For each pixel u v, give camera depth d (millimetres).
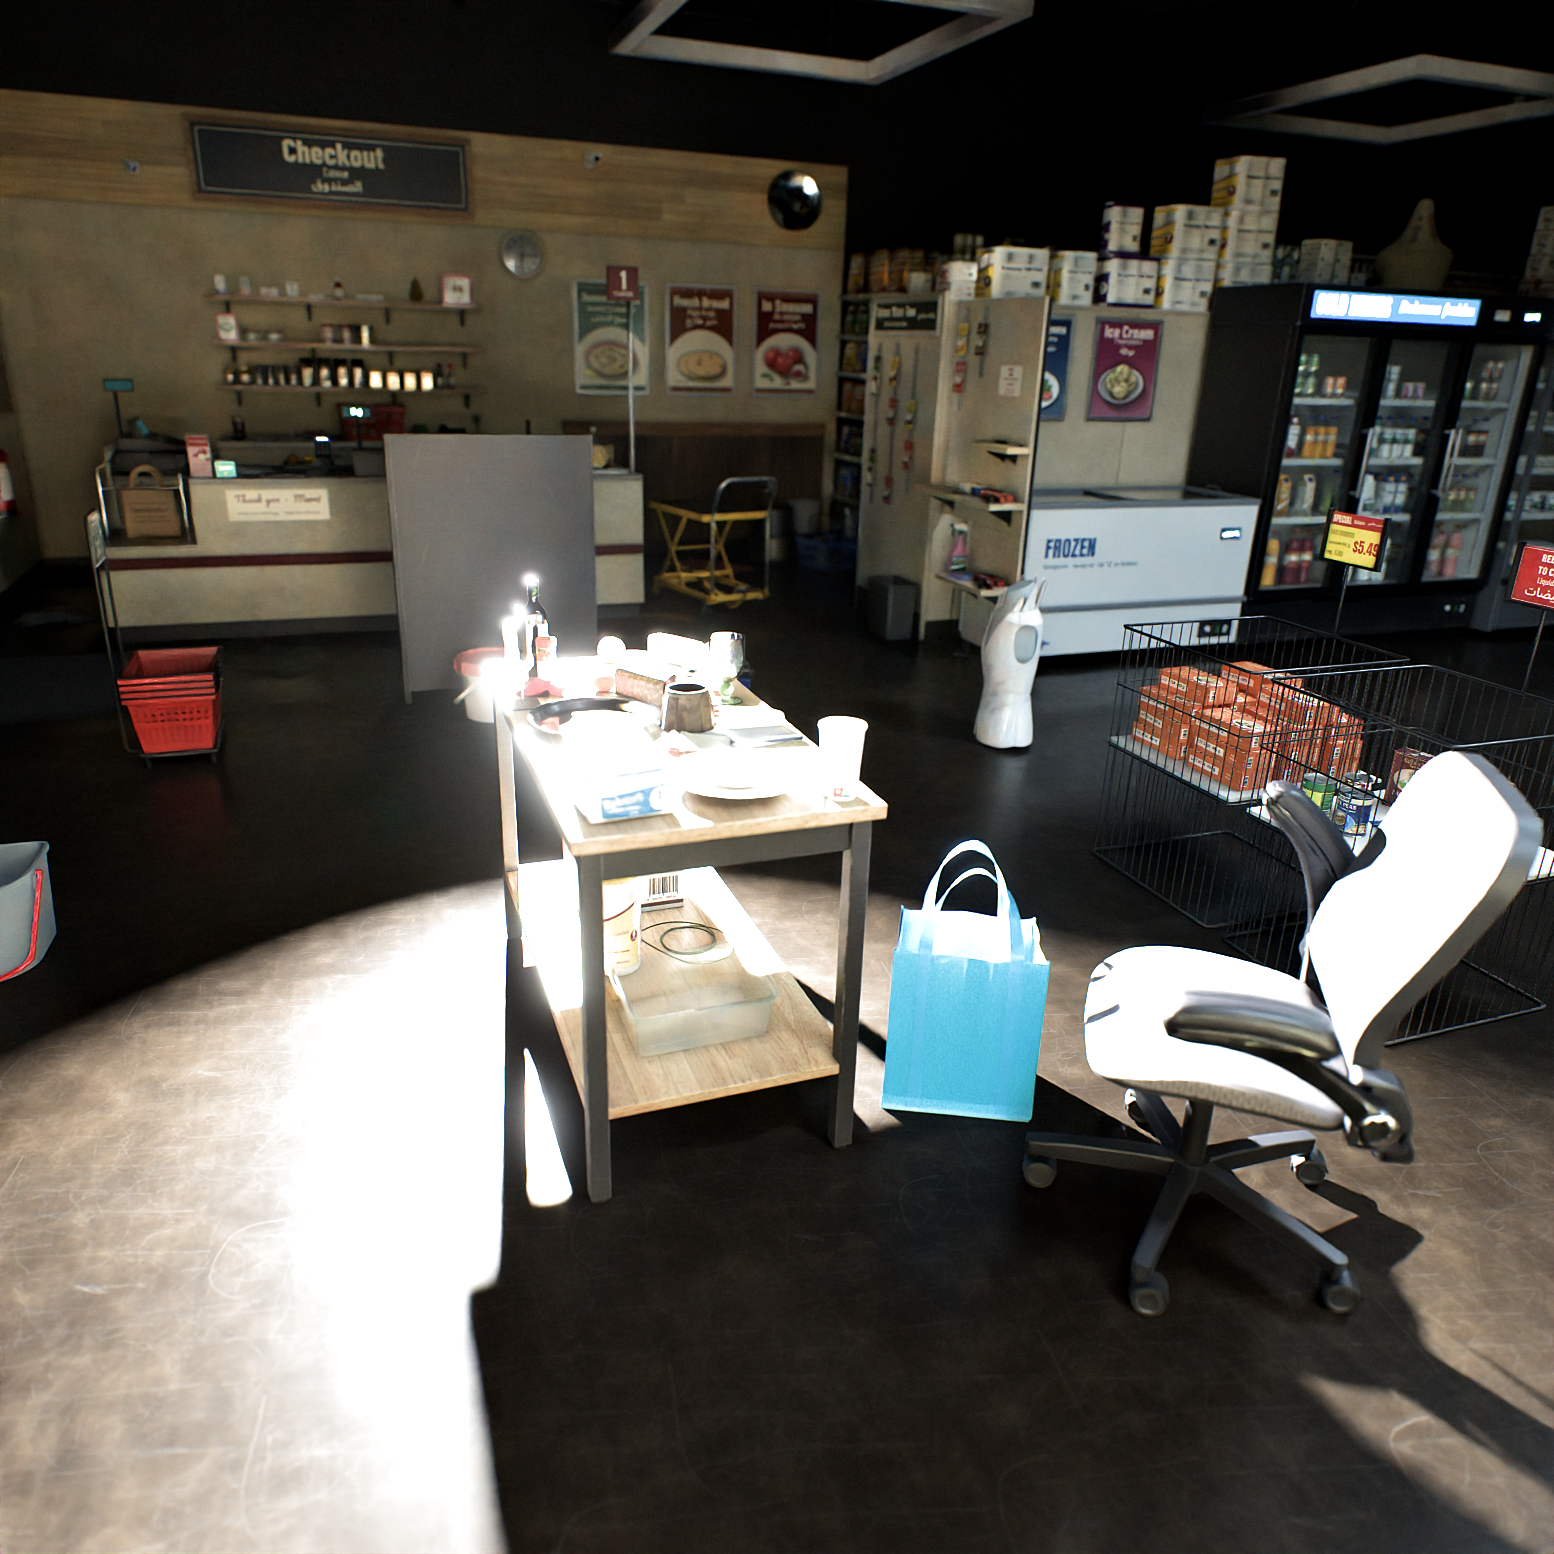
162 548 6051
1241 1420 1854
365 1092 2584
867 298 8525
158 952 3133
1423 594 7676
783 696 5605
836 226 8884
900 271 8161
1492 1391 1922
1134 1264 2034
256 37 7236
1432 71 7112
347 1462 1737
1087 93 9241
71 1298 2013
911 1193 2330
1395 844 2087
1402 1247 2229
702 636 6701
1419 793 2092
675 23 8035
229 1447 1754
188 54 7146
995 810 4294
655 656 3060
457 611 5238
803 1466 1754
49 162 7073
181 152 7288
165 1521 1643
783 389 9177
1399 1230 2273
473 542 5160
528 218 8110
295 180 7533
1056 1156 2325
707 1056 2377
